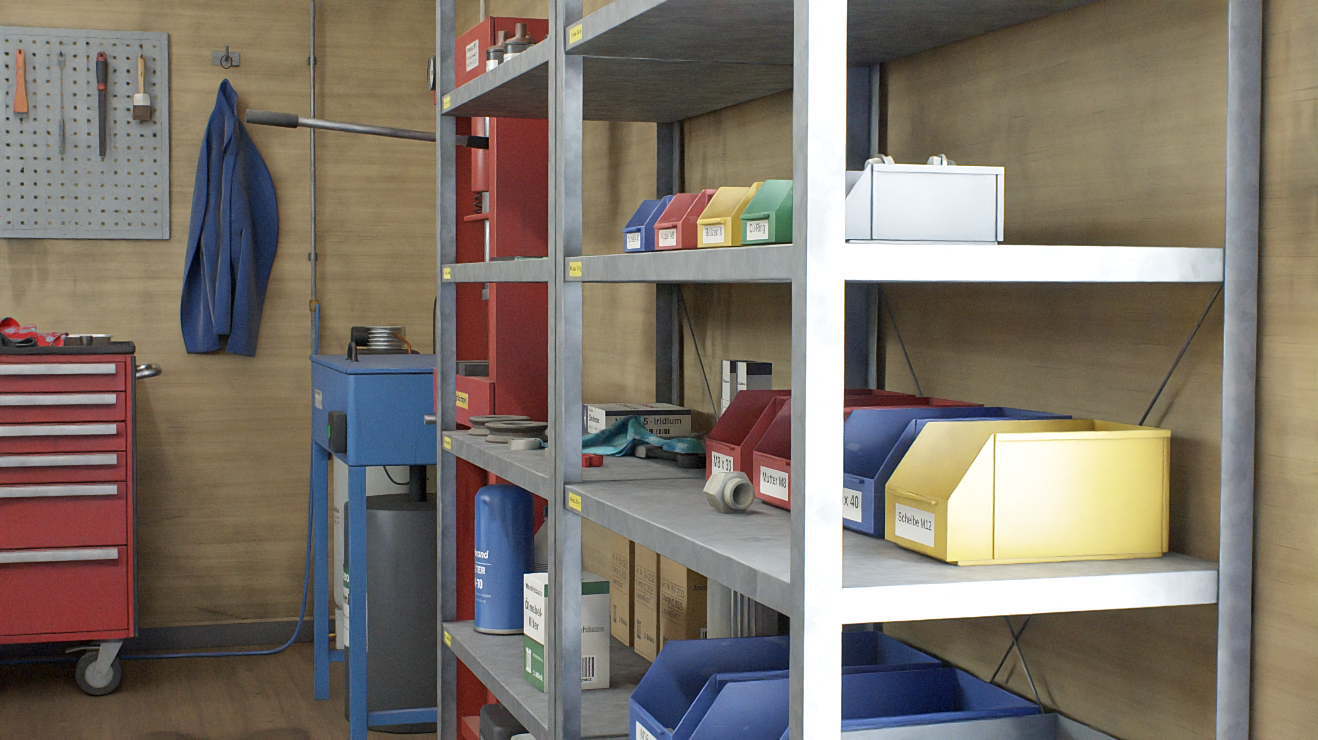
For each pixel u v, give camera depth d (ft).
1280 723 5.487
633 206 12.145
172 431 18.056
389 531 14.674
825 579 5.147
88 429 15.665
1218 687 5.542
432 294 18.752
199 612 18.213
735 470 7.464
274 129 18.211
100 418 15.797
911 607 5.243
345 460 13.647
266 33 18.145
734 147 10.191
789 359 9.405
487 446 9.710
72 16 17.603
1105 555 5.727
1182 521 5.980
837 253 5.112
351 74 18.408
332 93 18.362
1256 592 5.597
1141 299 6.204
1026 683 7.009
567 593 7.980
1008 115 7.103
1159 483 5.756
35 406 15.636
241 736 14.639
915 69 7.912
